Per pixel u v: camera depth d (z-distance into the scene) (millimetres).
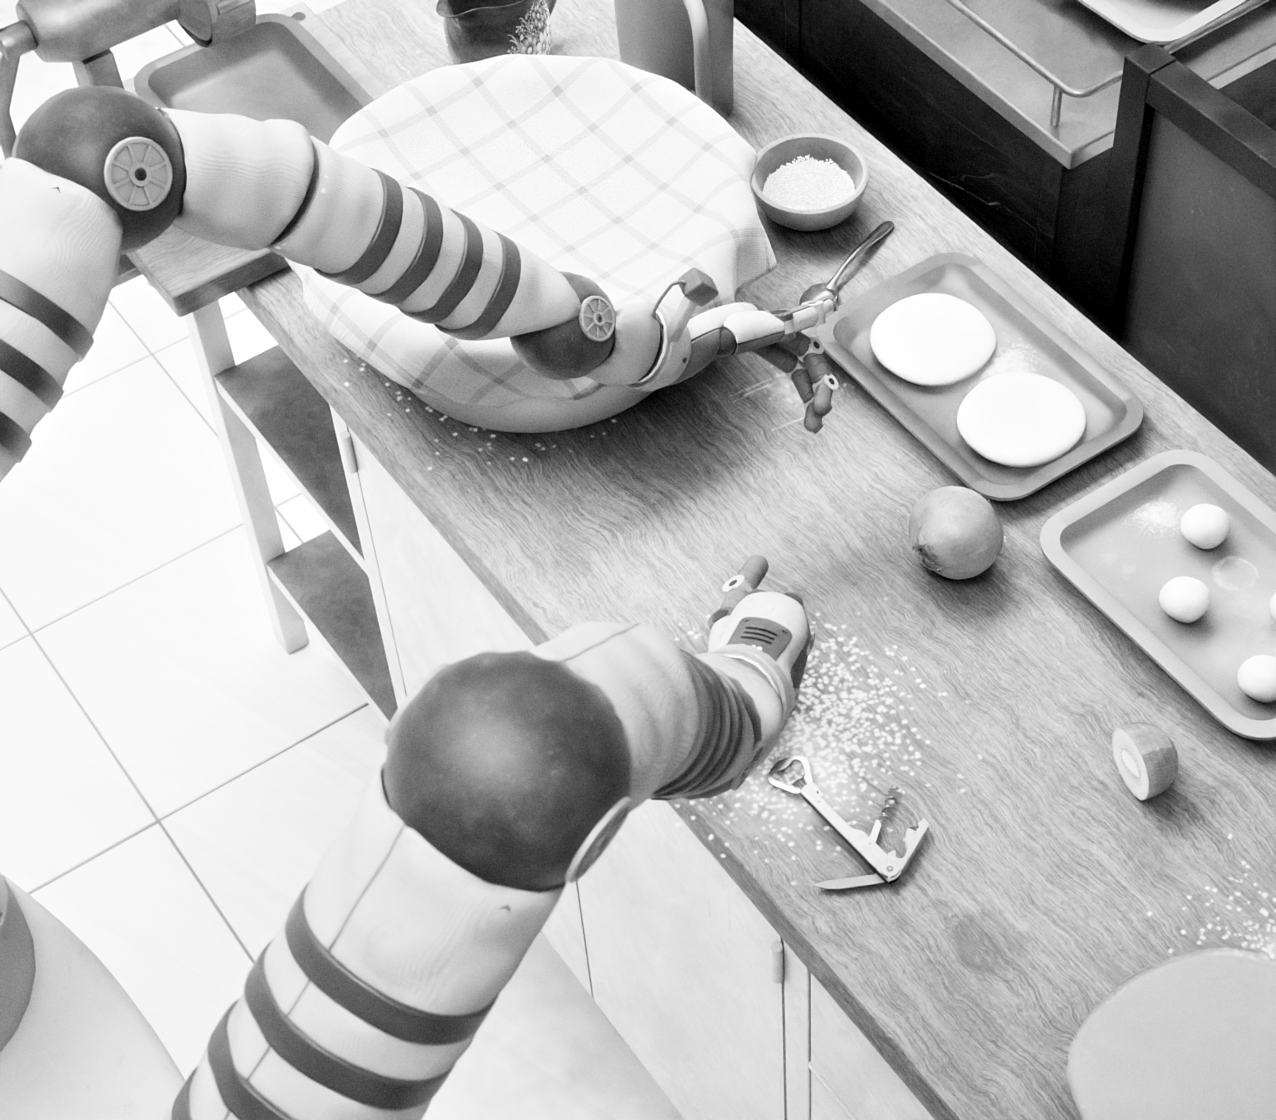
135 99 1498
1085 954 1728
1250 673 1833
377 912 1016
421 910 1011
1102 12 2186
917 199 2226
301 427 2580
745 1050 2115
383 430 2082
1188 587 1882
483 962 1027
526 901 1016
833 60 2378
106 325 3403
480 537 2002
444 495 2033
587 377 1937
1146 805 1803
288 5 3828
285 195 1554
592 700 1022
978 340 2089
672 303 1951
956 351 2082
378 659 2782
